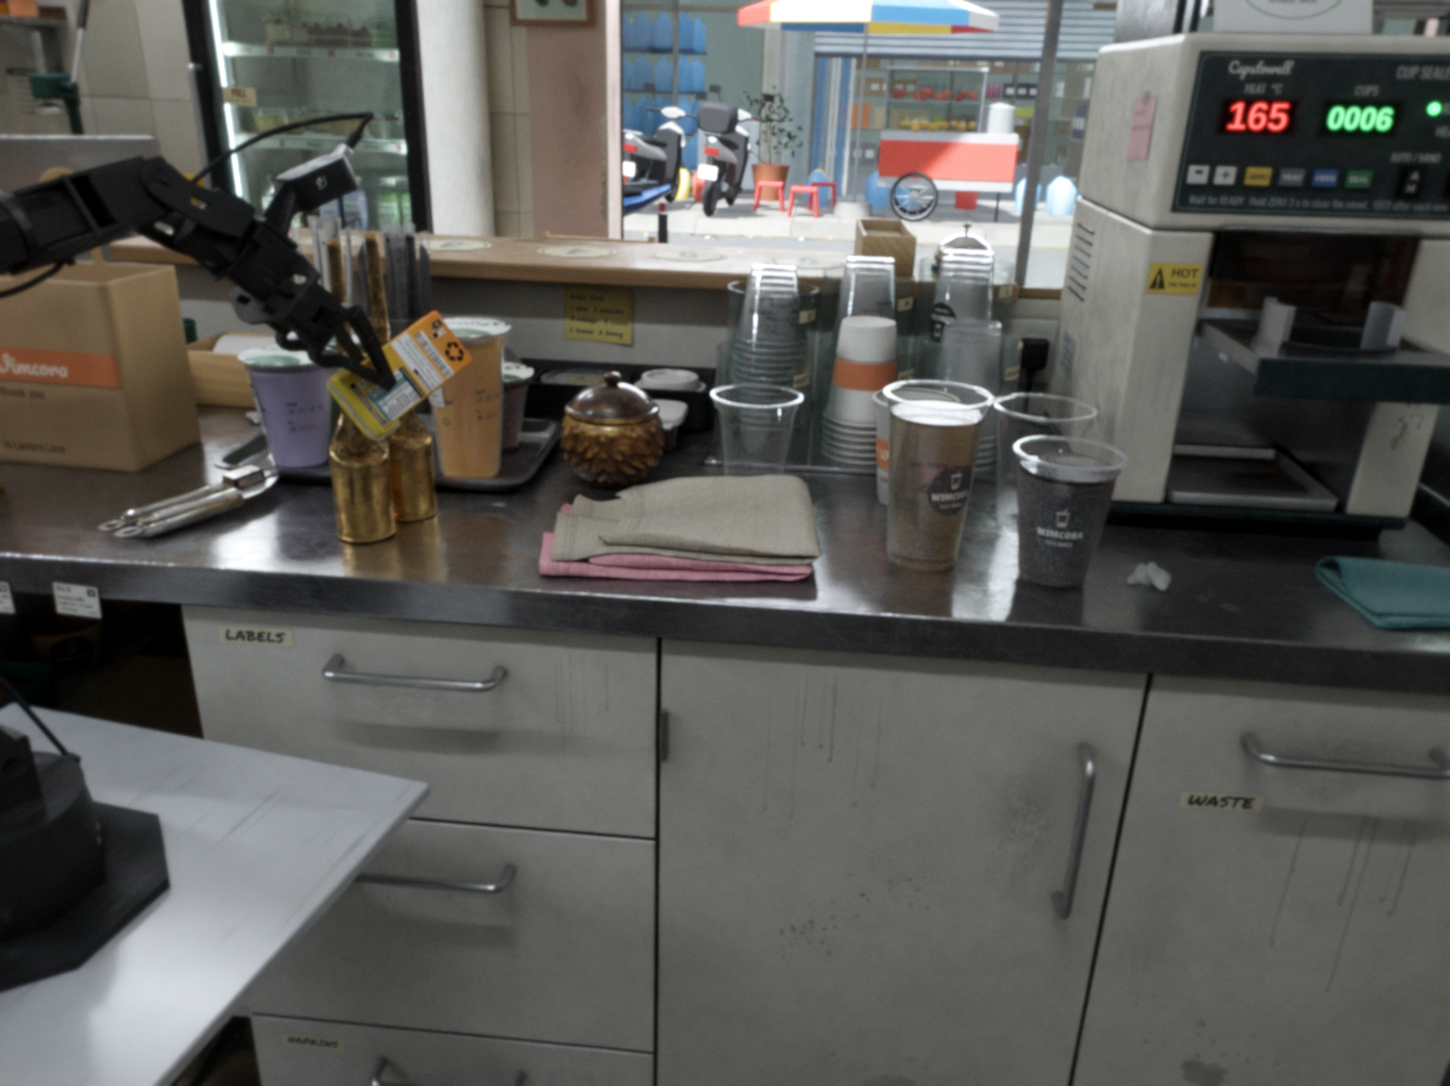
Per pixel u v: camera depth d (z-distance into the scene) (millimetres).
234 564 985
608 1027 1147
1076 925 1041
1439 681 903
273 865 840
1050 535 959
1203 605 963
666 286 1463
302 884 822
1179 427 1259
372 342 864
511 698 1009
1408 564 1008
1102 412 1141
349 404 902
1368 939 1014
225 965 746
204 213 788
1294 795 966
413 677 974
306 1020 1188
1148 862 1007
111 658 1394
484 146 3471
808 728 990
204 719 1052
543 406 1403
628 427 1156
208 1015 707
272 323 889
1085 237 1270
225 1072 1403
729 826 1038
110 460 1198
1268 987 1045
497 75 3490
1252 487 1169
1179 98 974
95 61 3599
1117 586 995
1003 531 1113
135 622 1459
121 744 985
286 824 886
